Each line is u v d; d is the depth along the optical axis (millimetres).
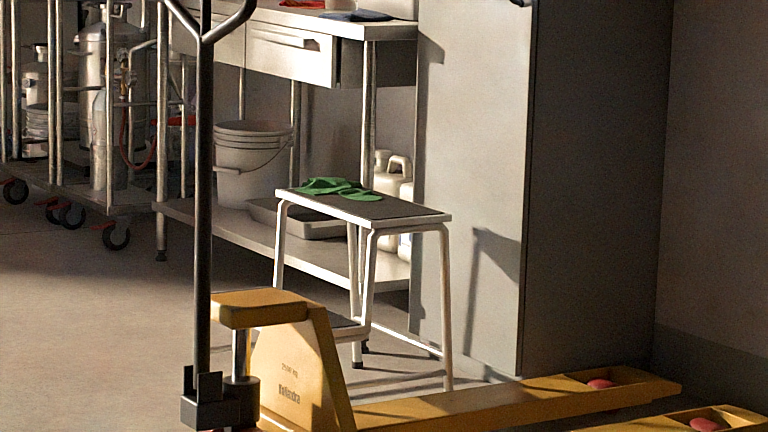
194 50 5656
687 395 4703
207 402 3668
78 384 4633
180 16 3618
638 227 4720
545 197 4538
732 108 4499
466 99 4676
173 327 5218
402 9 4976
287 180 5989
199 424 3663
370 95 4864
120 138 6320
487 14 4569
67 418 4353
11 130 7687
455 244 4771
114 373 4740
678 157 4681
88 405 4460
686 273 4690
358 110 5989
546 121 4496
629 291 4743
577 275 4639
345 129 6068
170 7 3649
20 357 4862
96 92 6702
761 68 4403
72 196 6361
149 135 7317
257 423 3891
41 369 4756
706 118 4581
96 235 6432
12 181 6904
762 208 4438
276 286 4675
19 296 5523
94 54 6678
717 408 4303
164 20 5898
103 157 6376
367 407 4226
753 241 4473
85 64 6710
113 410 4427
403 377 4407
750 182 4466
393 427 4110
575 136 4554
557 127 4518
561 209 4572
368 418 4143
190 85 6390
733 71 4486
